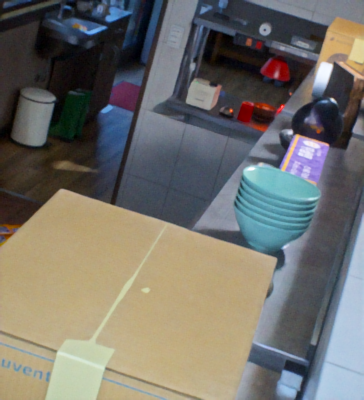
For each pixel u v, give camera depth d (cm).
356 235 148.4
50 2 750.5
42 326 106.5
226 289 126.8
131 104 909.6
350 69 280.6
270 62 586.5
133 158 616.7
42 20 741.4
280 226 193.3
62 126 768.8
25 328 105.2
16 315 107.1
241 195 197.2
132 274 123.7
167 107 603.5
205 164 607.2
